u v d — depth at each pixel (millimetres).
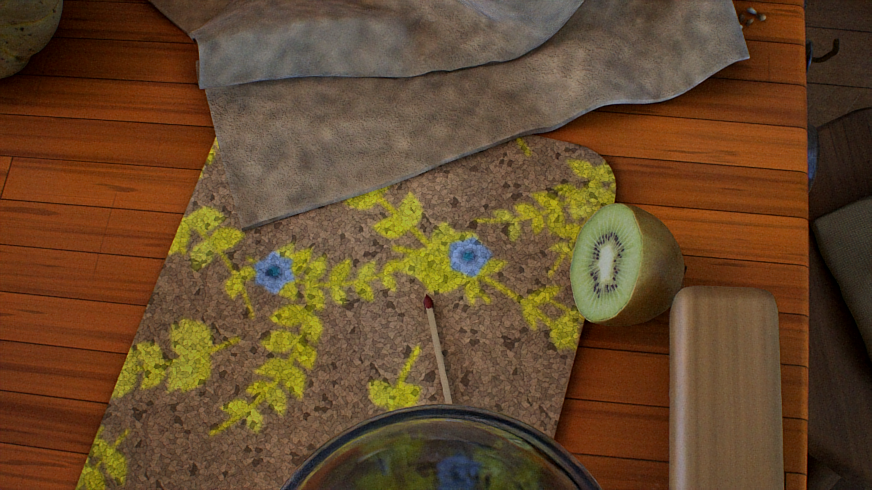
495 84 493
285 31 475
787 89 487
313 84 494
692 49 477
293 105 487
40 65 520
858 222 803
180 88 509
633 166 477
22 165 498
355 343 450
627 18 495
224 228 474
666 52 487
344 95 492
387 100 490
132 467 435
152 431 441
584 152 477
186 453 436
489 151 480
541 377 439
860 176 838
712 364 392
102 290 471
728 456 379
